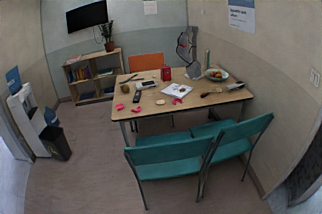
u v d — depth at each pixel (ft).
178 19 7.877
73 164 5.261
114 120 3.542
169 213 3.744
